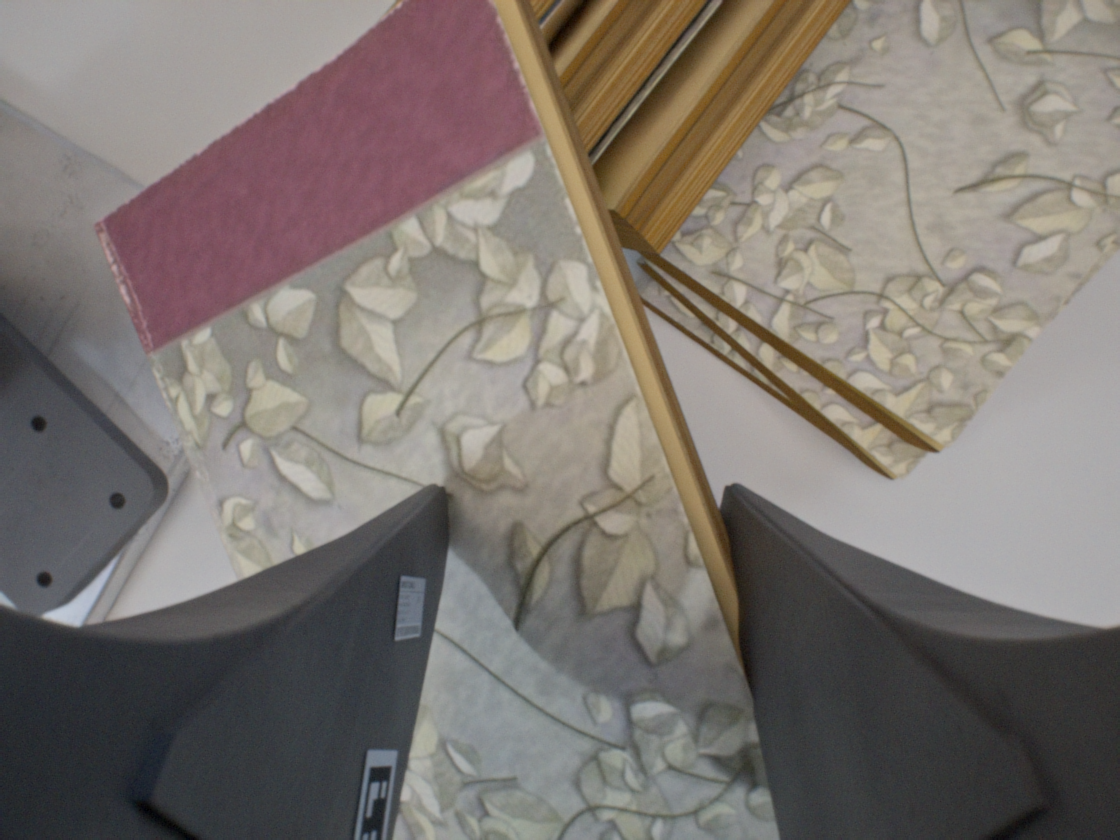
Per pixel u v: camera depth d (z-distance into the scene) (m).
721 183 0.238
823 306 0.225
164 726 0.055
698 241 0.237
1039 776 0.051
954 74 0.226
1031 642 0.051
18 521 0.284
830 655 0.087
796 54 0.194
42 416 0.282
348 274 0.144
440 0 0.123
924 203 0.223
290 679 0.074
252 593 0.081
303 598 0.079
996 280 0.213
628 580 0.130
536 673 0.144
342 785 0.090
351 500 0.154
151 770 0.053
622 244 0.222
